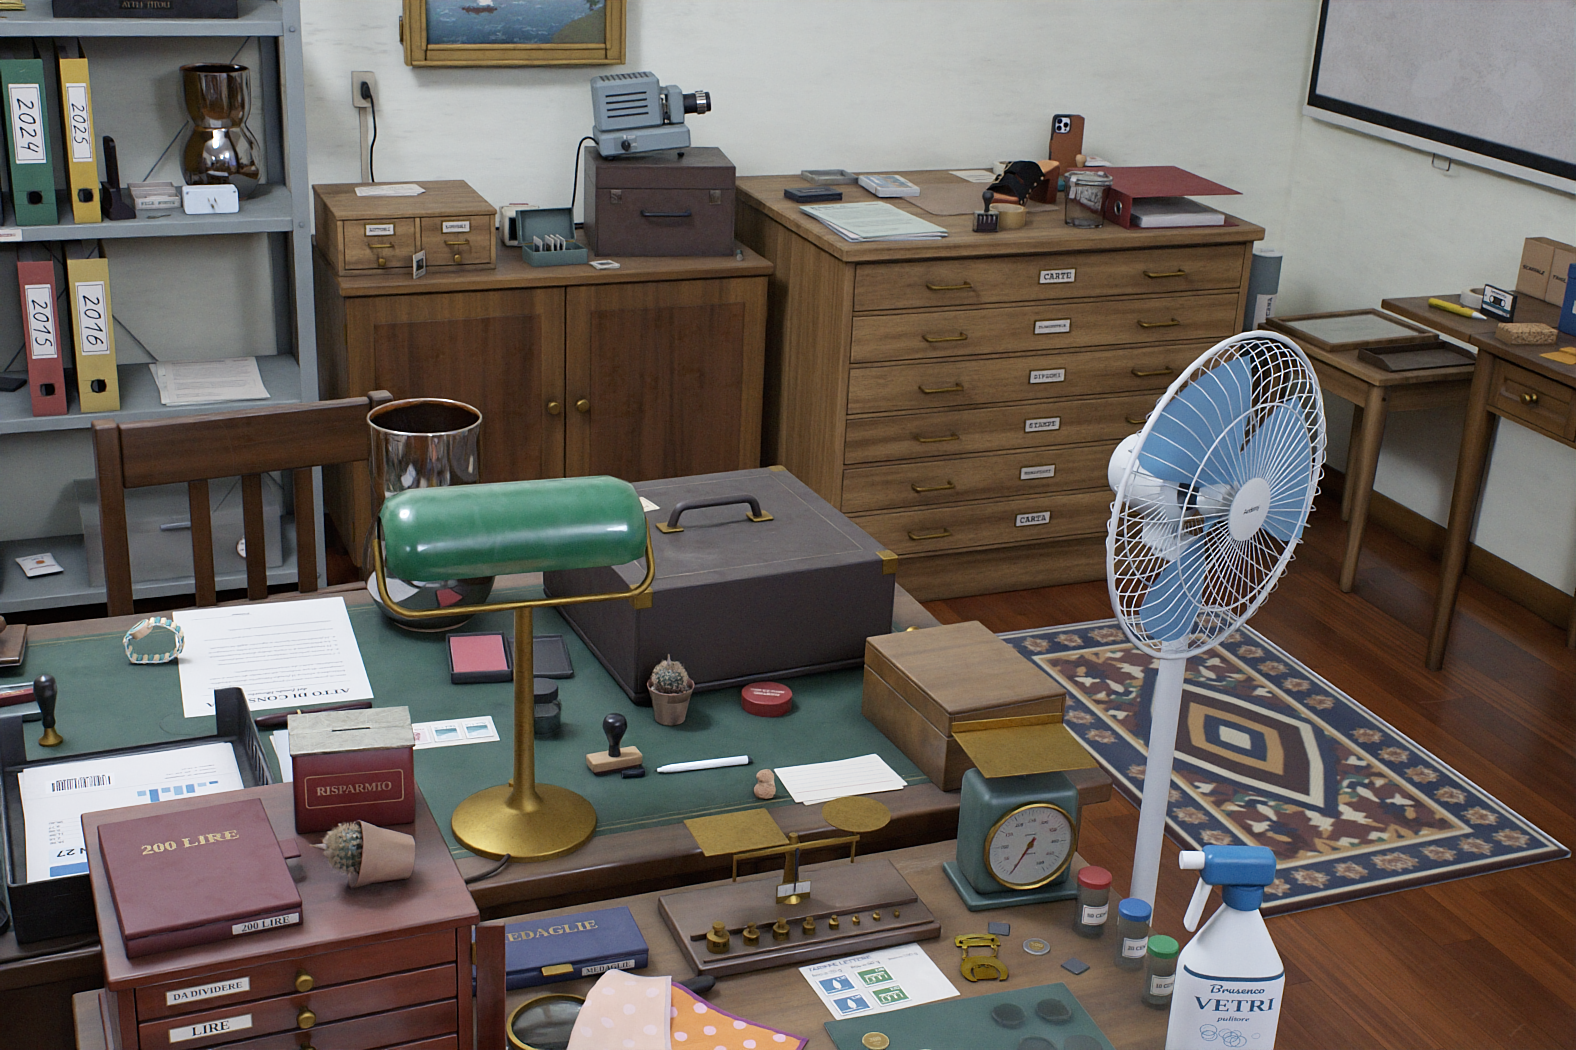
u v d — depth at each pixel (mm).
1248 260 4452
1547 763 3896
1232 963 1642
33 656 2319
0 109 4021
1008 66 4856
